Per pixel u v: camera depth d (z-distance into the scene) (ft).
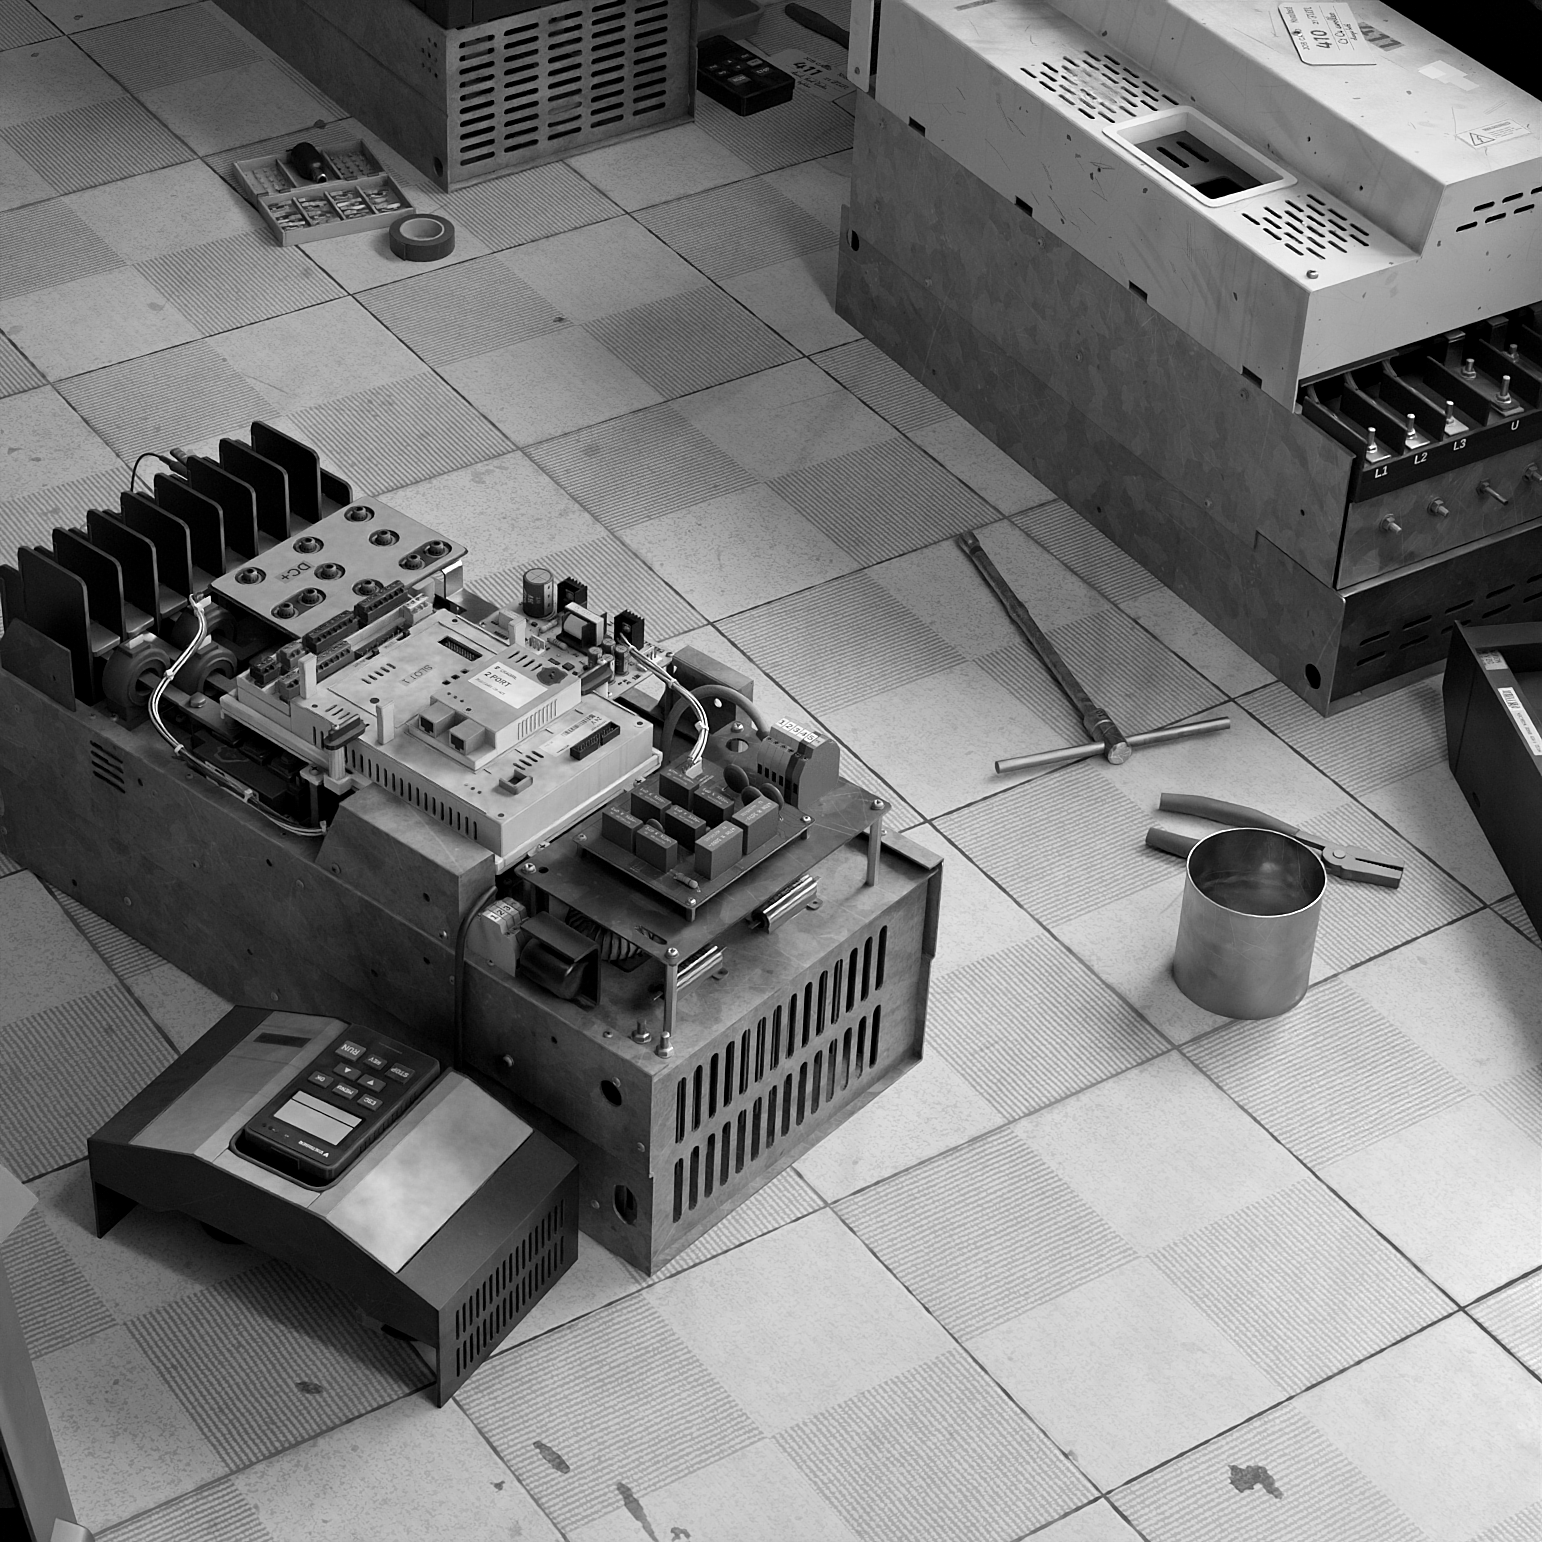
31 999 8.745
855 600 10.171
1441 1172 8.482
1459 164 9.464
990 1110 8.584
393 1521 7.543
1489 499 9.769
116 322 11.154
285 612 8.682
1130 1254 8.234
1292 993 8.874
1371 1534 7.622
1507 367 9.701
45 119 12.136
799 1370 7.919
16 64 12.431
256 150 12.027
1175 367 9.912
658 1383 7.872
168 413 10.769
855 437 10.819
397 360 11.048
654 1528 7.558
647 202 11.861
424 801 8.096
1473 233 9.539
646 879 7.873
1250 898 9.059
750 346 11.194
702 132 12.245
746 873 7.975
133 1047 8.629
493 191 11.876
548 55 11.827
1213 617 10.135
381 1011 8.341
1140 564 10.361
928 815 9.438
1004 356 10.629
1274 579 9.836
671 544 10.346
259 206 11.683
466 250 11.575
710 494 10.552
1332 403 9.839
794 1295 8.092
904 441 10.813
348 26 12.043
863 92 10.824
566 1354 7.927
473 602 8.911
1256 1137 8.549
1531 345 9.823
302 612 8.705
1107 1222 8.310
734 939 8.140
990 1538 7.574
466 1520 7.553
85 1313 7.959
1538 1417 7.897
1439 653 10.029
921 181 10.705
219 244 11.543
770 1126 8.501
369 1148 7.818
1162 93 10.123
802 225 11.786
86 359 10.983
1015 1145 8.495
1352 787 9.604
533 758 8.134
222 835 8.418
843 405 10.954
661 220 11.773
